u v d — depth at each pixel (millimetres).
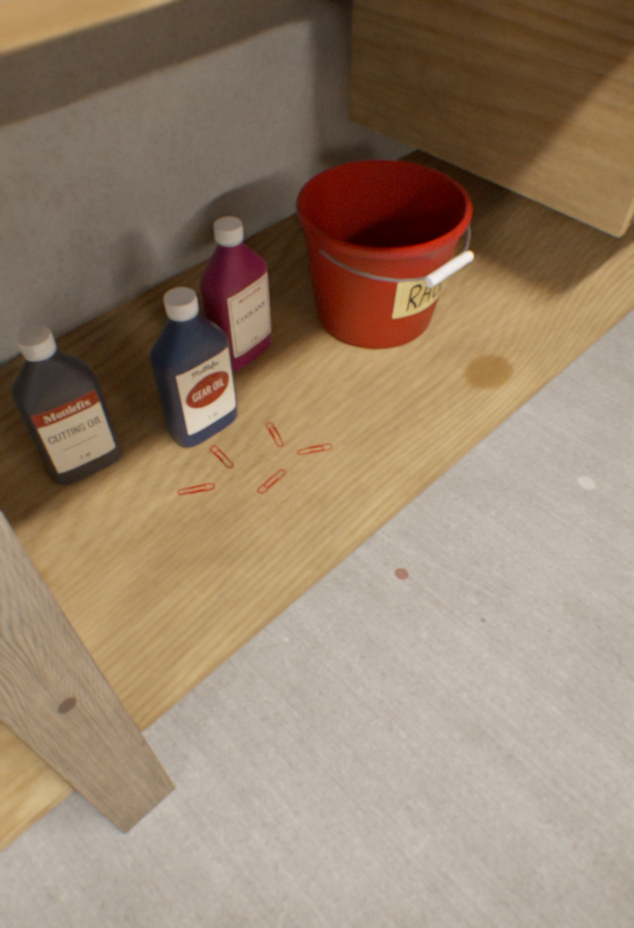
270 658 985
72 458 879
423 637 1002
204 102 1103
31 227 1016
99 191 1061
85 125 986
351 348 1079
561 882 800
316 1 1144
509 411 989
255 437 963
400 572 1072
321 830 841
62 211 1037
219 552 844
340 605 1038
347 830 840
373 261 923
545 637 998
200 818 851
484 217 1313
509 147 1006
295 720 928
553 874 806
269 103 1196
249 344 1028
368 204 1099
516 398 1004
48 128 951
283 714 933
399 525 1129
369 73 1118
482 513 1141
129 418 990
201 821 849
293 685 959
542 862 814
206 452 947
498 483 1180
